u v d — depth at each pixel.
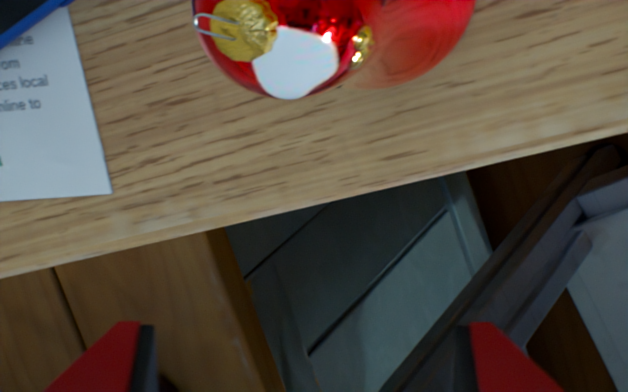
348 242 1.091
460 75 0.380
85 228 0.441
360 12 0.334
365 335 1.084
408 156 0.393
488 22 0.373
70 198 0.440
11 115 0.437
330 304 1.052
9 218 0.451
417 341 1.149
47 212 0.445
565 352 1.356
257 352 0.940
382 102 0.391
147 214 0.431
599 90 0.367
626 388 1.188
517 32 0.370
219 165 0.416
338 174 0.403
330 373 1.033
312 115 0.400
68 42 0.422
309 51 0.333
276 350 0.974
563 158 1.298
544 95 0.373
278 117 0.404
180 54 0.410
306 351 1.005
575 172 1.234
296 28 0.330
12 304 0.993
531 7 0.367
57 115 0.431
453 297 1.216
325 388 1.024
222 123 0.412
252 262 0.971
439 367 0.909
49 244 0.449
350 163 0.400
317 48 0.332
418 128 0.389
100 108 0.426
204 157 0.418
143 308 0.952
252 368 0.935
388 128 0.393
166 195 0.427
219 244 0.929
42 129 0.435
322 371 1.025
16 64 0.431
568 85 0.370
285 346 0.984
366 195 1.128
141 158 0.426
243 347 0.932
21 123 0.437
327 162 0.403
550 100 0.373
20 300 0.990
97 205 0.437
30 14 0.412
